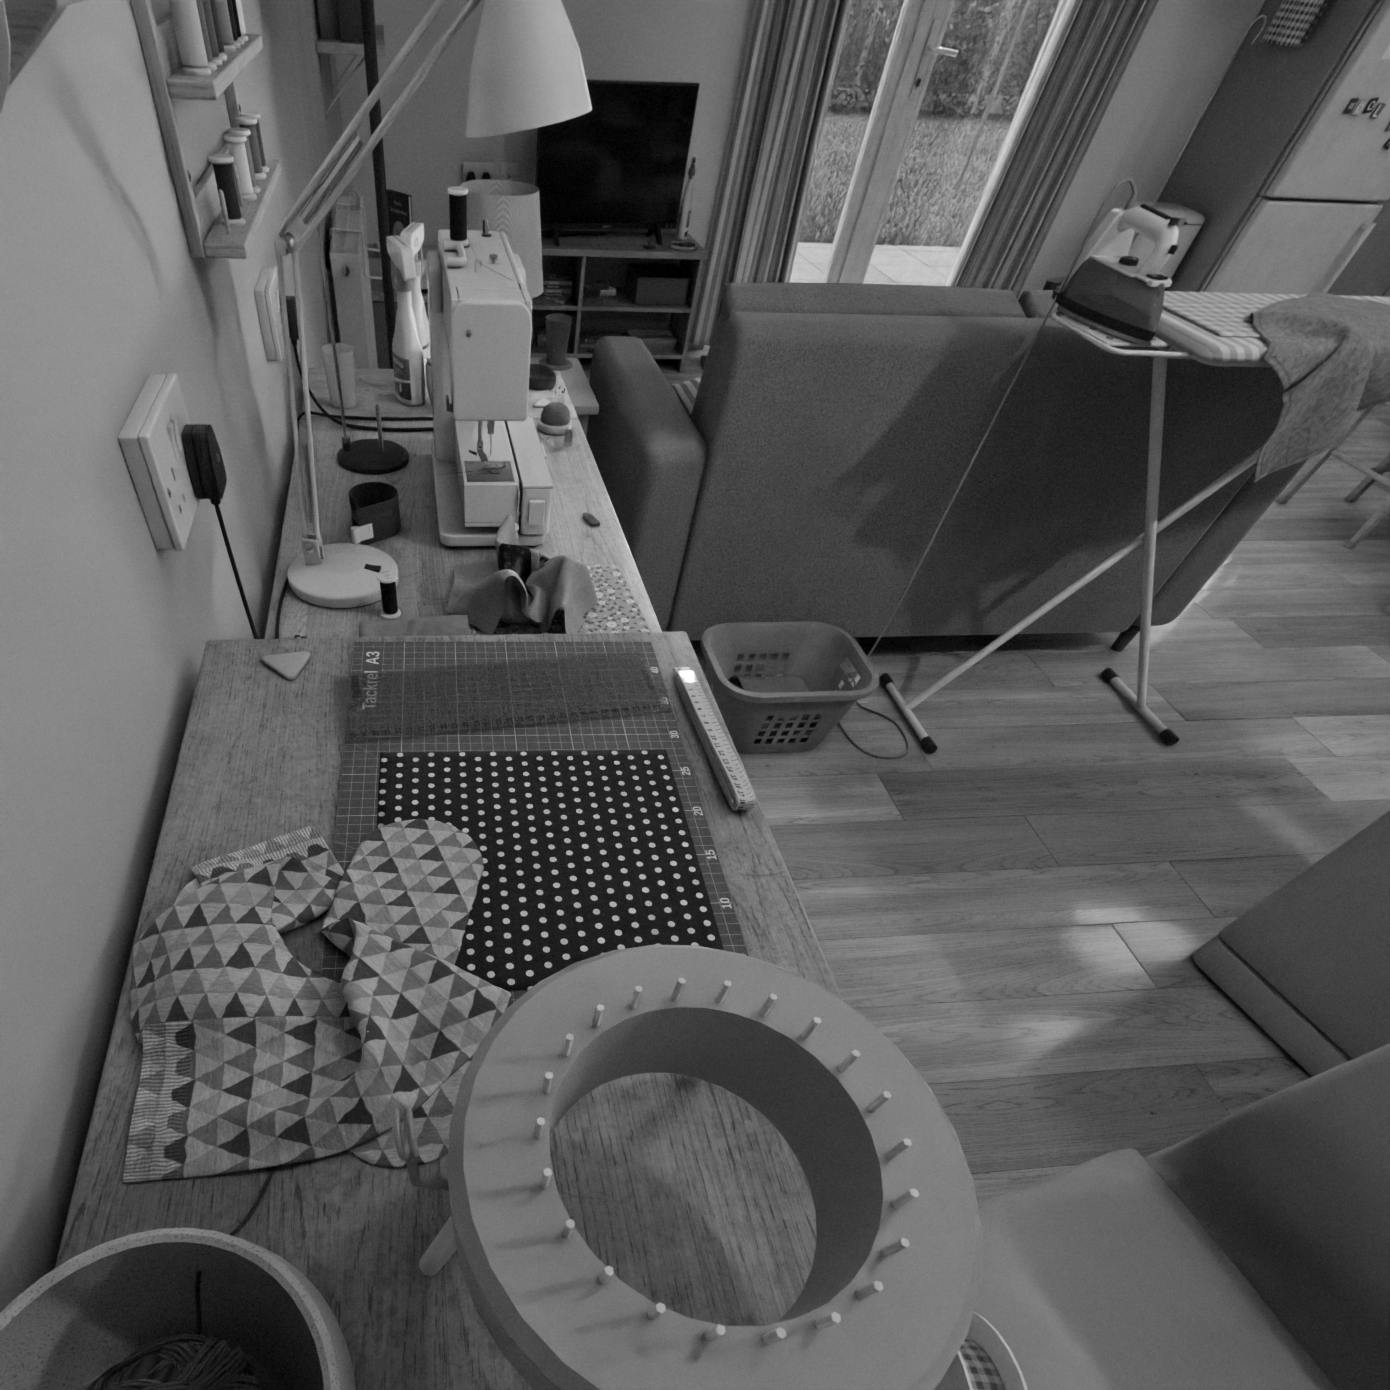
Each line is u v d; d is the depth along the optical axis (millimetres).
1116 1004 1582
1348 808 1986
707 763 621
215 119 942
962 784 1982
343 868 533
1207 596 2631
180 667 680
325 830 558
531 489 1036
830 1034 294
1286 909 1461
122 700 547
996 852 1836
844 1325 232
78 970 457
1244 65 3262
